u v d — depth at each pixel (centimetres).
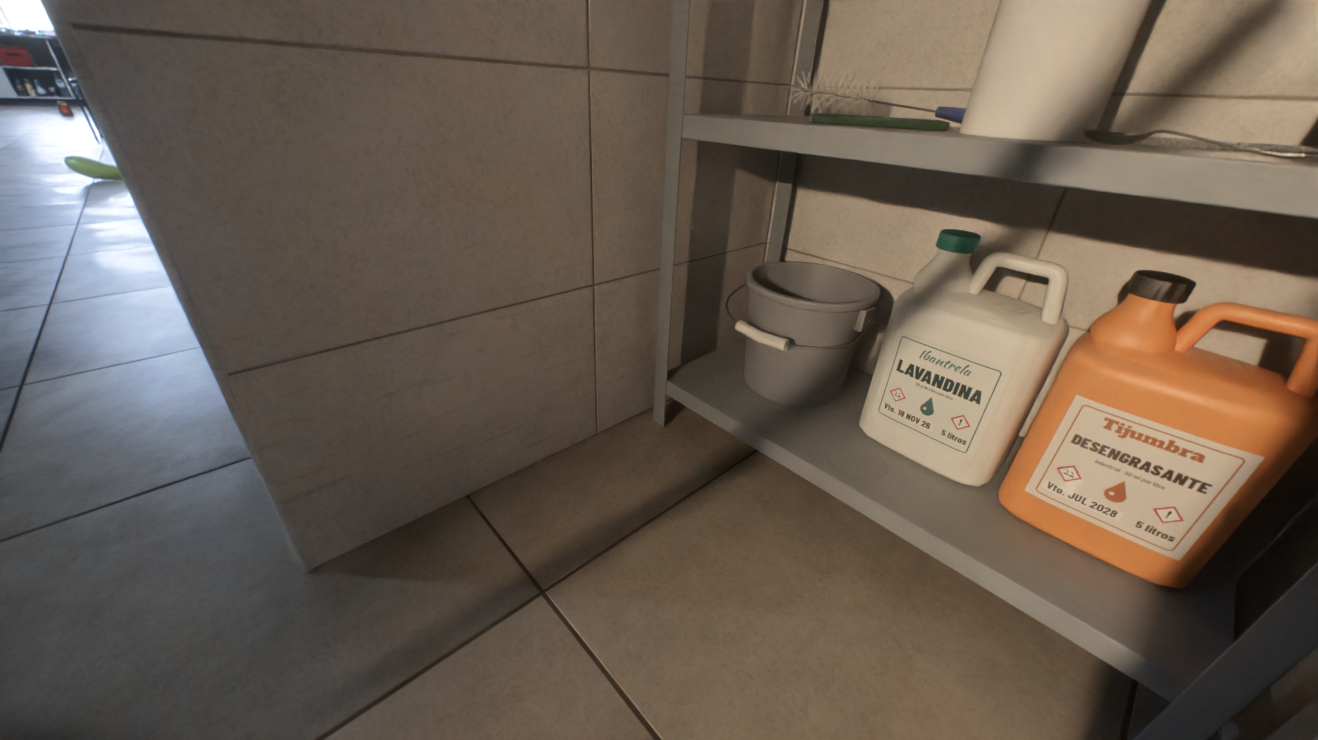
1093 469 52.8
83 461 76.8
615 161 68.8
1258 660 39.7
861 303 71.4
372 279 53.4
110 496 70.8
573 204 66.8
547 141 60.9
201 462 77.8
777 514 73.3
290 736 46.0
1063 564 54.9
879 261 85.2
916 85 73.3
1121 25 39.5
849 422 77.6
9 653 51.4
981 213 72.1
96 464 76.4
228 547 64.0
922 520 59.9
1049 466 55.9
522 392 73.4
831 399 82.4
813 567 65.2
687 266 87.6
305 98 44.0
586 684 51.2
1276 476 44.3
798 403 80.8
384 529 66.4
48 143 385.9
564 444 83.8
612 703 49.7
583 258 71.4
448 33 49.4
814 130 53.6
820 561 66.1
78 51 34.7
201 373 100.7
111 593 57.7
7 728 45.6
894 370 67.4
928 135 45.9
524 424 76.0
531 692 50.3
